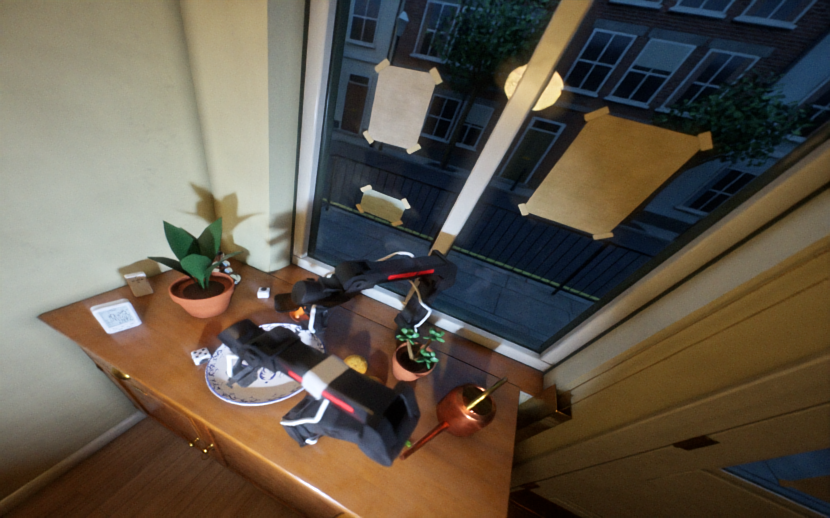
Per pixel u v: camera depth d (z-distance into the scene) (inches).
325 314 36.29
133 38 22.83
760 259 19.14
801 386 20.87
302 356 16.73
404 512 20.96
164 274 36.69
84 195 25.81
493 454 26.17
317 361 16.51
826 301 18.02
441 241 31.90
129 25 22.24
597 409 31.06
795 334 19.70
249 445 22.40
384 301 41.52
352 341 34.10
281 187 33.66
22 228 23.59
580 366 30.45
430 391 30.51
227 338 18.99
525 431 32.14
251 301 36.04
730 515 32.34
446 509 21.70
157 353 27.25
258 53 23.69
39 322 28.46
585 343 31.91
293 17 23.50
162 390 24.47
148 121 26.73
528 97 21.59
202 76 27.16
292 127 29.95
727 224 21.21
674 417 26.88
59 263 27.10
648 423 28.54
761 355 21.33
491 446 26.78
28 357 29.39
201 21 24.10
